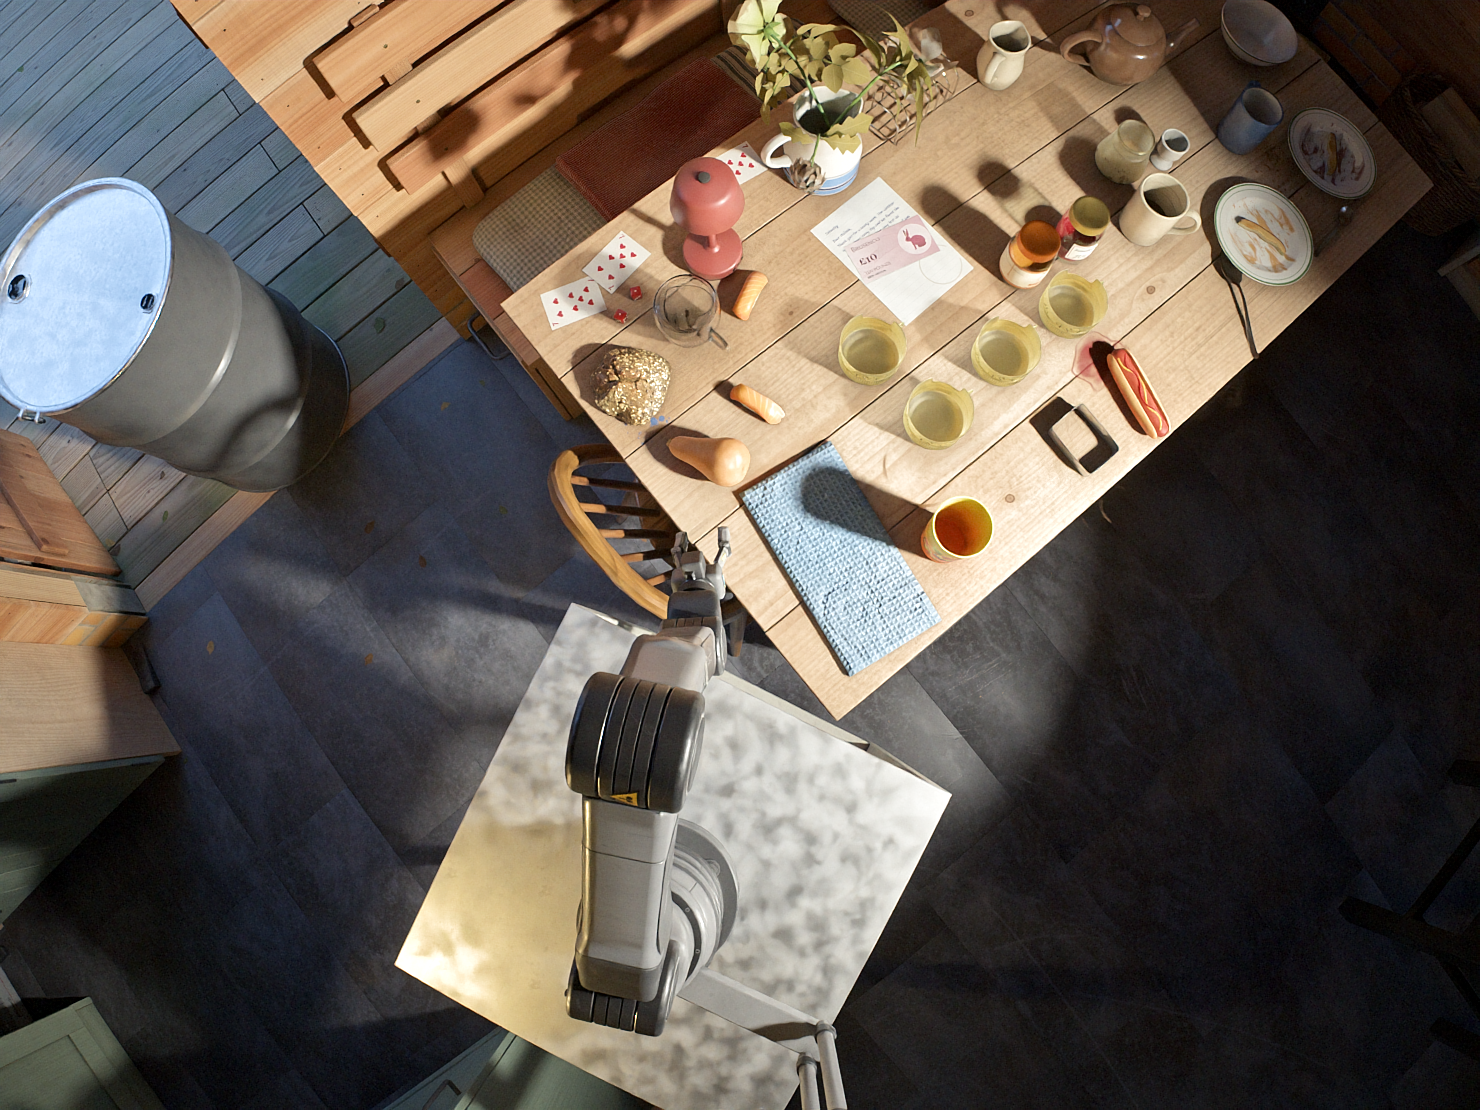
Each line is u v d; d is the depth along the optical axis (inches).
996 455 47.63
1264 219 49.13
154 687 74.35
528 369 63.63
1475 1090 70.47
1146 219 46.28
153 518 77.23
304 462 75.72
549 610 76.25
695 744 20.61
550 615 76.20
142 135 82.20
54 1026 64.28
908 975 72.75
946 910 73.39
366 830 74.05
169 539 76.99
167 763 74.57
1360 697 75.33
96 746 63.36
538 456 77.76
